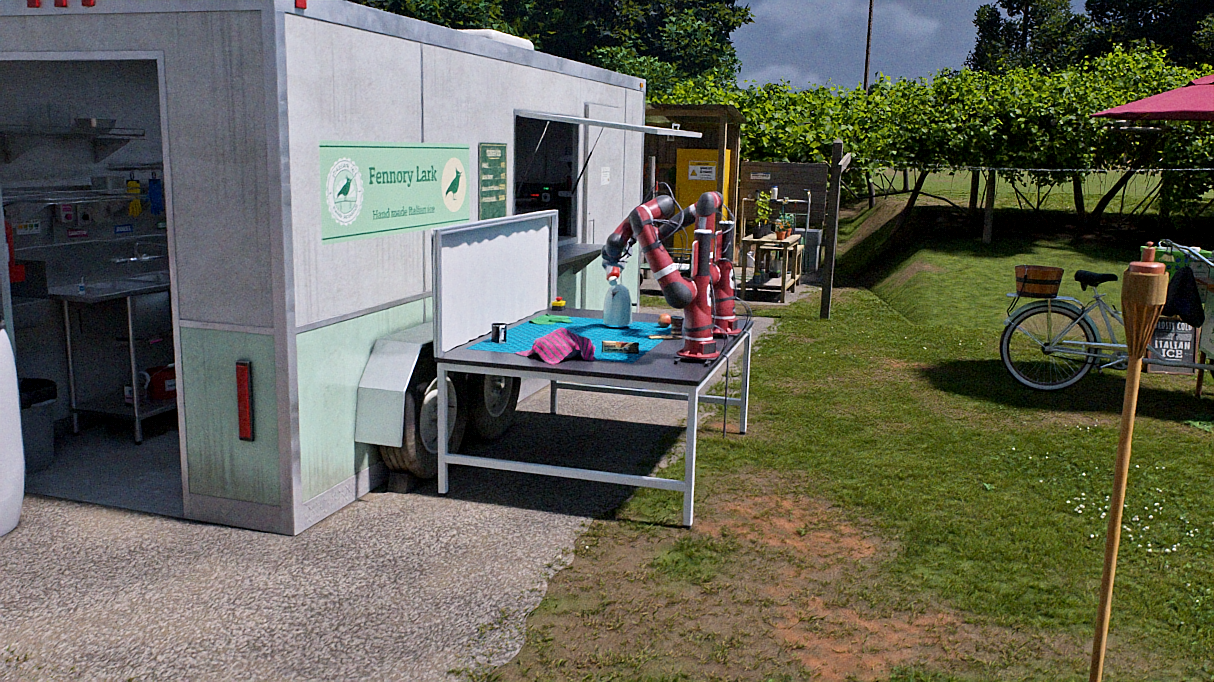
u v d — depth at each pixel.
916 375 7.858
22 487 4.390
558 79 6.989
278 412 4.281
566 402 6.771
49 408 5.152
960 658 3.450
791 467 5.495
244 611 3.668
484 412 5.653
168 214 4.287
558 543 4.363
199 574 3.970
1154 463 5.720
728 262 5.390
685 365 4.726
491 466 4.800
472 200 5.821
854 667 3.373
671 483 4.544
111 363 6.044
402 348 4.839
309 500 4.458
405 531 4.458
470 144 5.737
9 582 3.860
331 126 4.398
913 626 3.676
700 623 3.661
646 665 3.355
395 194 4.961
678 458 5.591
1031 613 3.786
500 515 4.677
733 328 5.436
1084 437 6.220
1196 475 5.520
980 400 7.101
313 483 4.485
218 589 3.842
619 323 5.614
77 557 4.103
